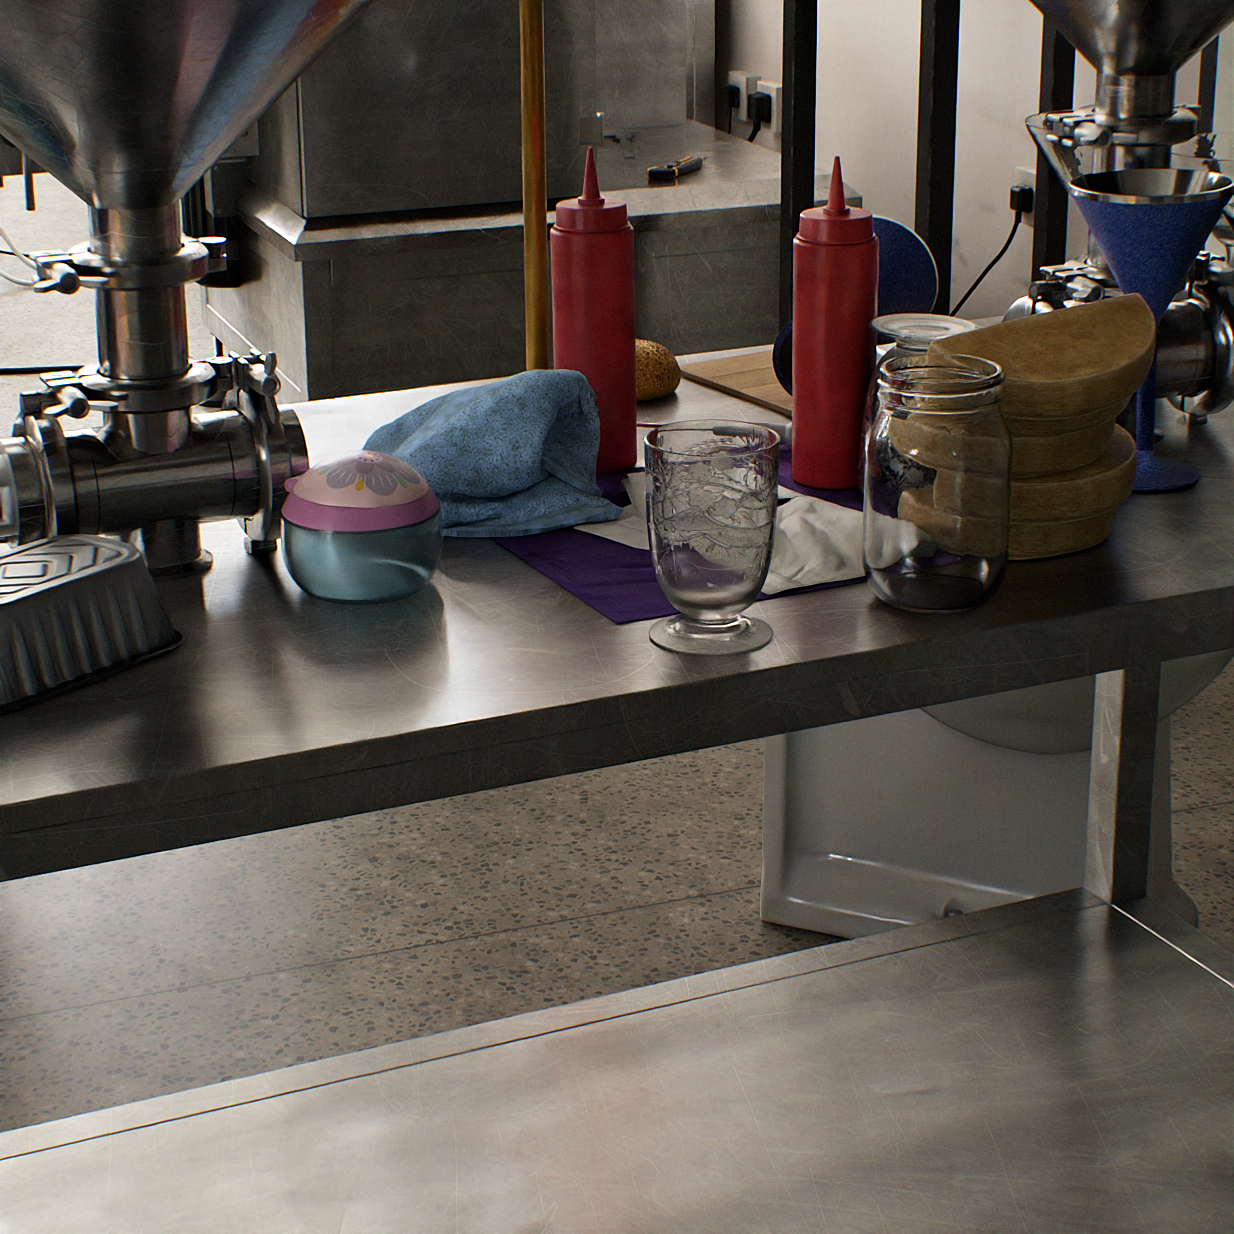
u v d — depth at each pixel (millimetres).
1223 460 1744
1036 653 1475
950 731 2610
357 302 3985
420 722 1322
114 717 1331
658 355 1893
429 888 2809
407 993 2587
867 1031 2095
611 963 2644
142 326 1485
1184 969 2190
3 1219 1850
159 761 1277
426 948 2678
